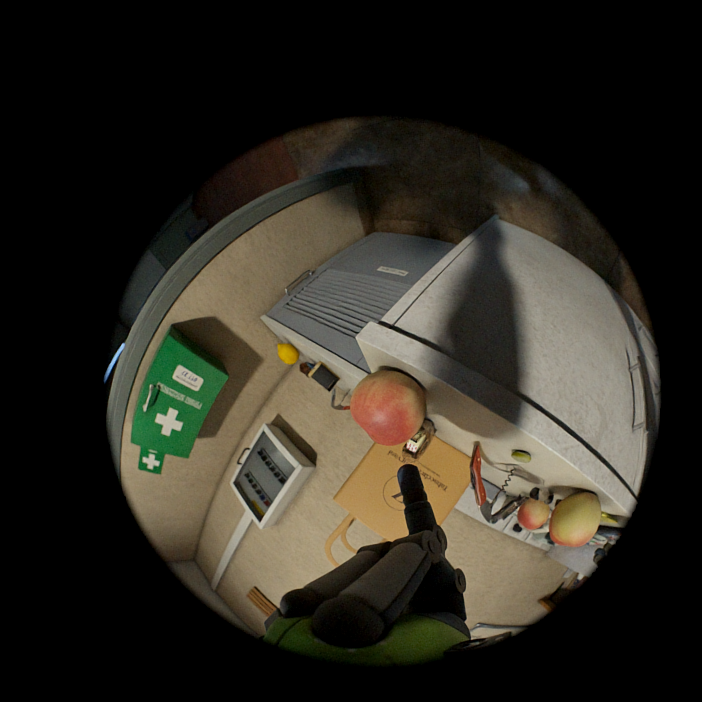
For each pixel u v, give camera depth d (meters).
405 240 0.667
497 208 0.358
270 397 0.888
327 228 0.598
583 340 0.153
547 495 0.177
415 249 0.615
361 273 0.584
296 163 0.378
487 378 0.148
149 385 0.221
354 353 0.441
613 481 0.066
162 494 0.329
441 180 0.362
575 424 0.122
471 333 0.184
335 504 0.638
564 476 0.122
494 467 0.286
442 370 0.158
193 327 0.380
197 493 0.576
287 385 0.895
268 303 0.622
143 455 0.244
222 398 0.626
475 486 0.198
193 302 0.335
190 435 0.417
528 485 0.240
